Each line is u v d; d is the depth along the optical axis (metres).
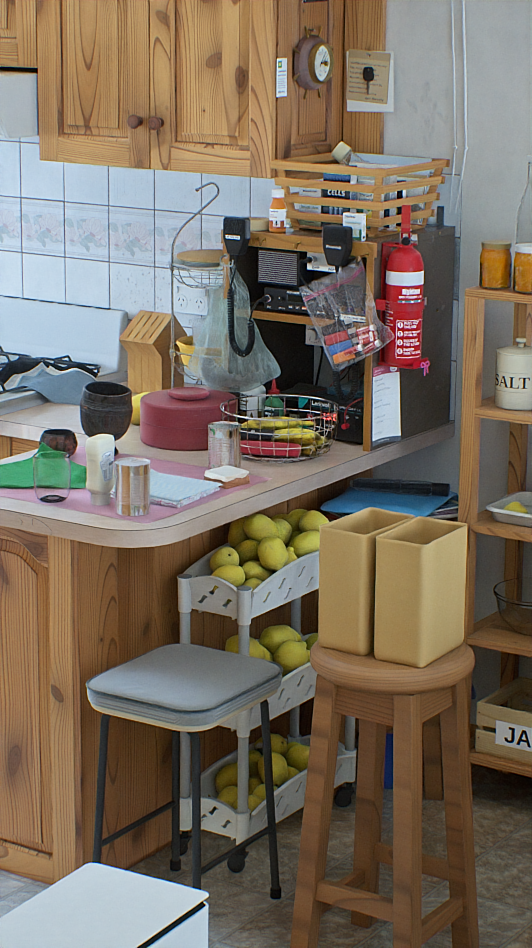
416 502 5.216
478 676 5.537
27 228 6.053
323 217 5.121
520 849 5.026
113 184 5.855
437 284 5.249
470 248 5.296
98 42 5.385
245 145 5.219
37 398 5.583
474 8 5.158
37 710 4.727
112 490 4.644
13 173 6.041
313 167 5.081
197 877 4.473
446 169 5.288
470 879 4.450
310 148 5.303
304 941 4.401
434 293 5.243
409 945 4.260
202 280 5.756
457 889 4.453
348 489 5.347
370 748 4.483
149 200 5.799
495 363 5.323
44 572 4.647
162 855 4.977
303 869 4.376
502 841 5.070
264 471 4.895
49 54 5.477
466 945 4.479
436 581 4.172
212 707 4.387
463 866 4.429
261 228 5.174
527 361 4.974
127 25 5.330
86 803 4.727
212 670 4.575
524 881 4.855
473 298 4.964
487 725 5.210
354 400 5.185
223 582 4.735
